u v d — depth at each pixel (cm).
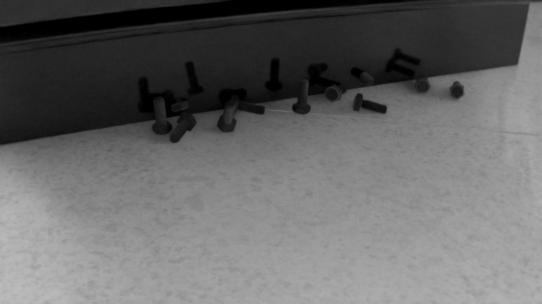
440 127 51.9
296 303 33.3
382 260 36.6
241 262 36.1
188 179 43.5
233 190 42.5
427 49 59.2
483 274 35.6
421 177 44.9
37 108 46.0
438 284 34.8
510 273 35.6
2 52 40.8
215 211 40.4
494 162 47.2
